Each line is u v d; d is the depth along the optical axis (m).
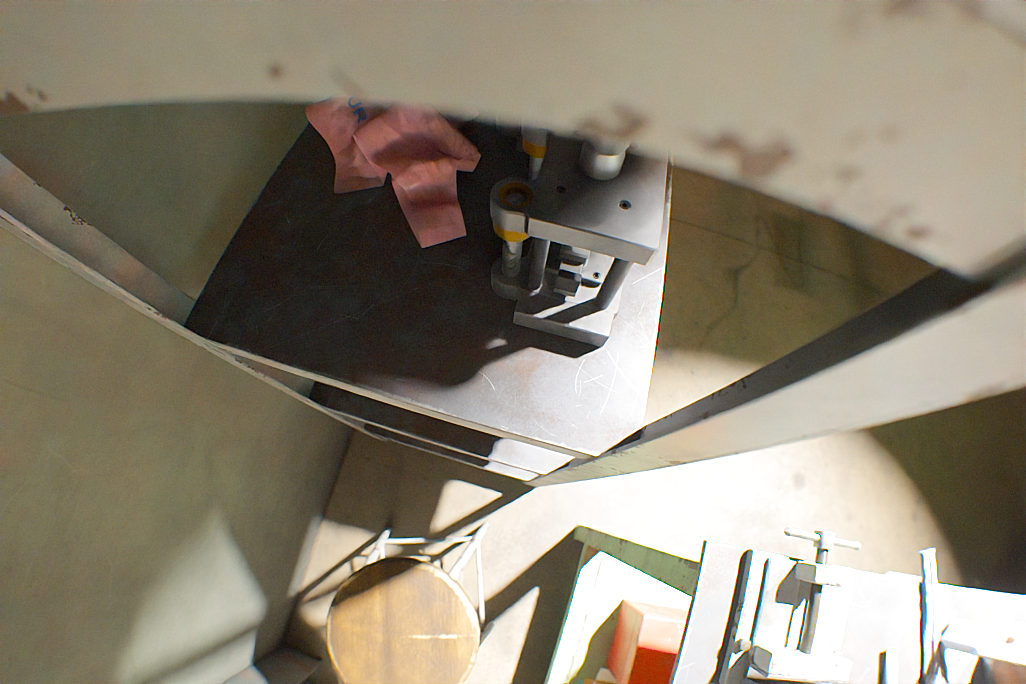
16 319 0.291
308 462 1.058
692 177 1.657
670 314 1.434
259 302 0.461
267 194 0.520
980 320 0.056
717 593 0.397
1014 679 0.258
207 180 0.494
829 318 1.408
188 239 0.497
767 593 0.373
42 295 0.314
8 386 0.295
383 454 1.307
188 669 0.657
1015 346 0.056
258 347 0.441
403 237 0.481
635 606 0.894
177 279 0.498
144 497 0.515
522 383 0.416
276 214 0.506
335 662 0.628
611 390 0.410
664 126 0.058
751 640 0.364
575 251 0.398
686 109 0.053
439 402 0.412
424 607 0.660
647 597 0.972
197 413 0.604
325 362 0.431
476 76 0.059
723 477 1.234
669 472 1.250
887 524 1.129
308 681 1.051
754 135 0.053
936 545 1.079
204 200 0.502
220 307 0.462
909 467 1.189
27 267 0.291
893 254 1.509
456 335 0.436
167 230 0.456
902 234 0.055
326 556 1.202
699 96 0.050
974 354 0.065
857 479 1.194
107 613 0.453
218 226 0.545
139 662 0.520
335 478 1.274
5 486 0.300
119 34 0.059
